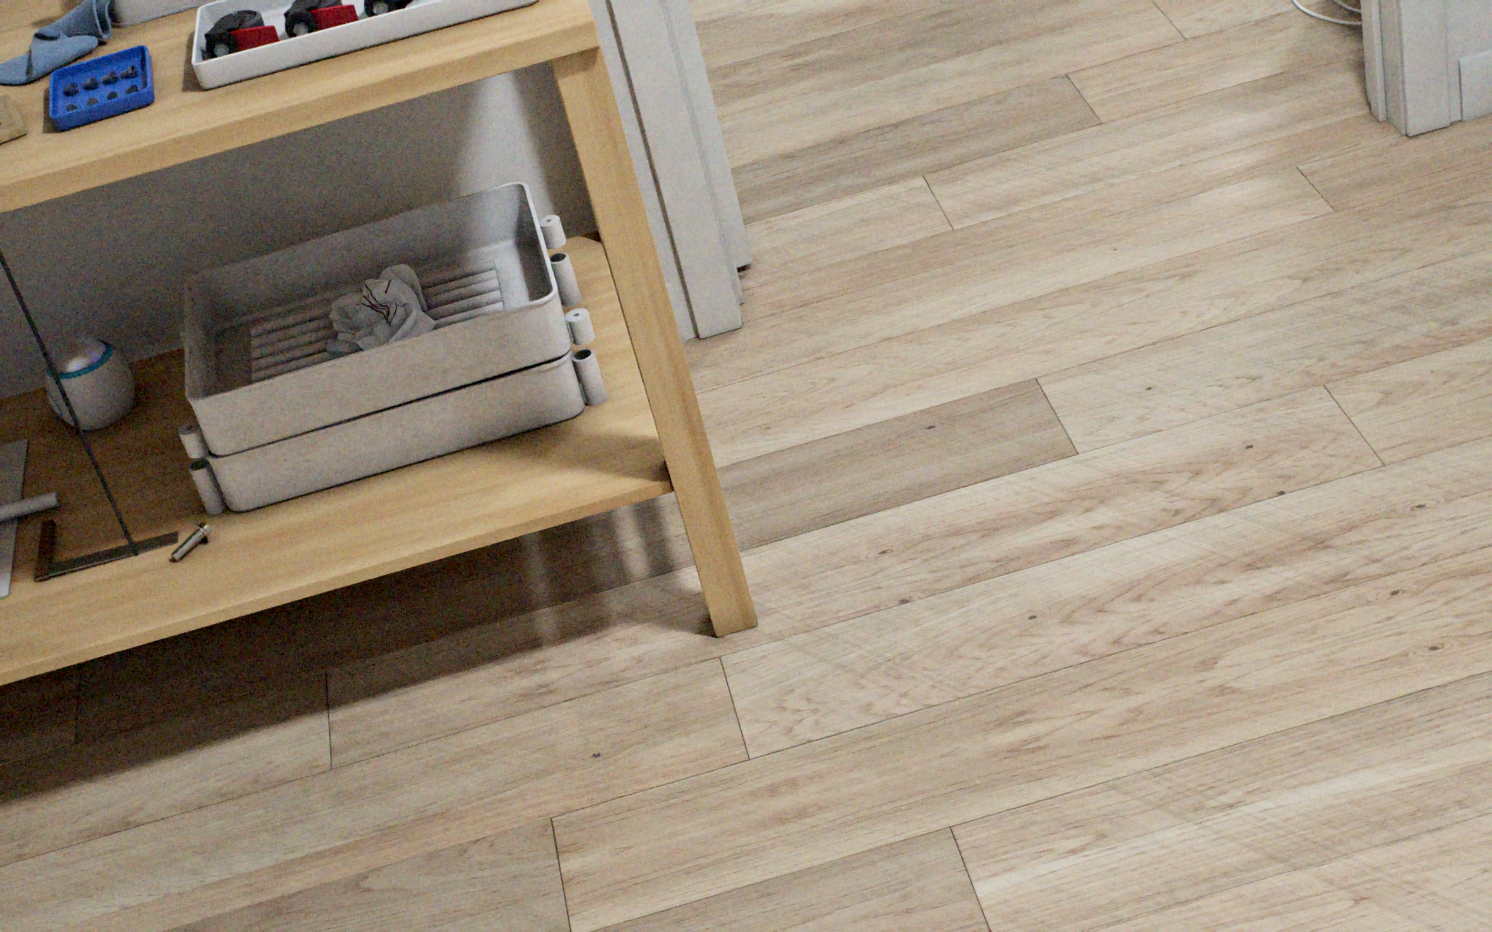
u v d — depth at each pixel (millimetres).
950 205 3367
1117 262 3148
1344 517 2621
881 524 2792
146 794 2678
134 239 3003
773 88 3793
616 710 2620
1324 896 2188
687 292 3175
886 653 2600
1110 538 2679
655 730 2578
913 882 2312
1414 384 2791
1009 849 2321
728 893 2354
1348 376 2833
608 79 2299
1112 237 3202
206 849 2580
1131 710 2443
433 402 2664
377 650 2804
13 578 2693
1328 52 3493
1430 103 3222
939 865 2323
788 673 2608
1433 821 2234
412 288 2782
